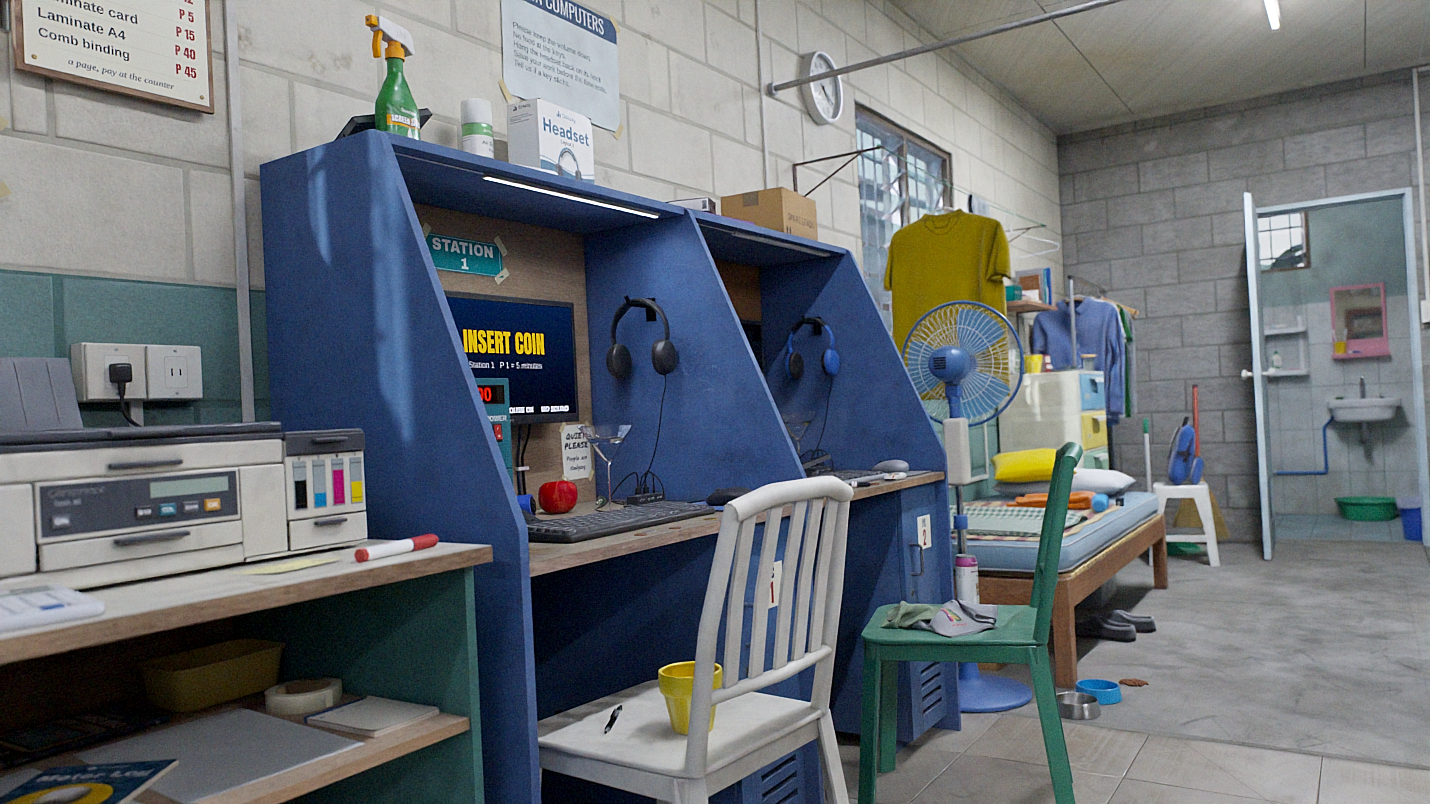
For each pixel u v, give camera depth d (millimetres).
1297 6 4532
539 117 2096
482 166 1722
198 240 1628
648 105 2699
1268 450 5494
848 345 2931
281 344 1682
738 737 1512
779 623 1476
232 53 1683
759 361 2903
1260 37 4912
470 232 2095
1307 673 3142
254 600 1021
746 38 3159
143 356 1501
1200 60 5212
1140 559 5426
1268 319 7053
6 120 1390
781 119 3326
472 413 1419
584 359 2382
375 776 1418
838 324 2948
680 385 2246
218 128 1666
